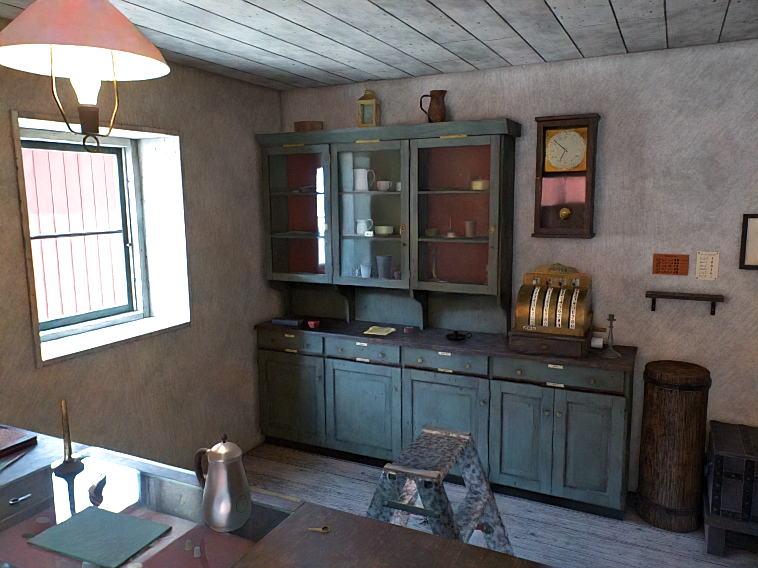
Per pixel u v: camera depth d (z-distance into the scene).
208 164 3.545
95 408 2.939
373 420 3.682
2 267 2.496
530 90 3.402
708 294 3.136
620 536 3.014
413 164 3.467
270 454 3.992
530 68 3.386
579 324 3.151
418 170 3.468
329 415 3.823
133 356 3.128
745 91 2.956
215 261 3.645
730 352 3.139
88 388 2.897
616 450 3.055
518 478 3.311
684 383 2.934
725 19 2.570
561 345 3.137
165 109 3.228
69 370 2.800
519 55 3.162
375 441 3.696
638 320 3.315
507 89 3.458
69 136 3.069
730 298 3.105
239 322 3.882
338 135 3.630
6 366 2.535
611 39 2.862
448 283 3.472
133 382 3.138
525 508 3.281
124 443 3.110
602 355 3.136
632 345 3.347
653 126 3.152
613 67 3.198
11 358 2.552
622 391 3.010
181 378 3.446
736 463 2.768
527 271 3.551
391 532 1.460
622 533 3.040
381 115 3.830
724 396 3.180
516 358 3.212
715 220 3.086
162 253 3.486
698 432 2.974
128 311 3.549
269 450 4.054
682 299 3.101
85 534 1.459
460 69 3.493
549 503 3.315
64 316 3.189
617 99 3.210
